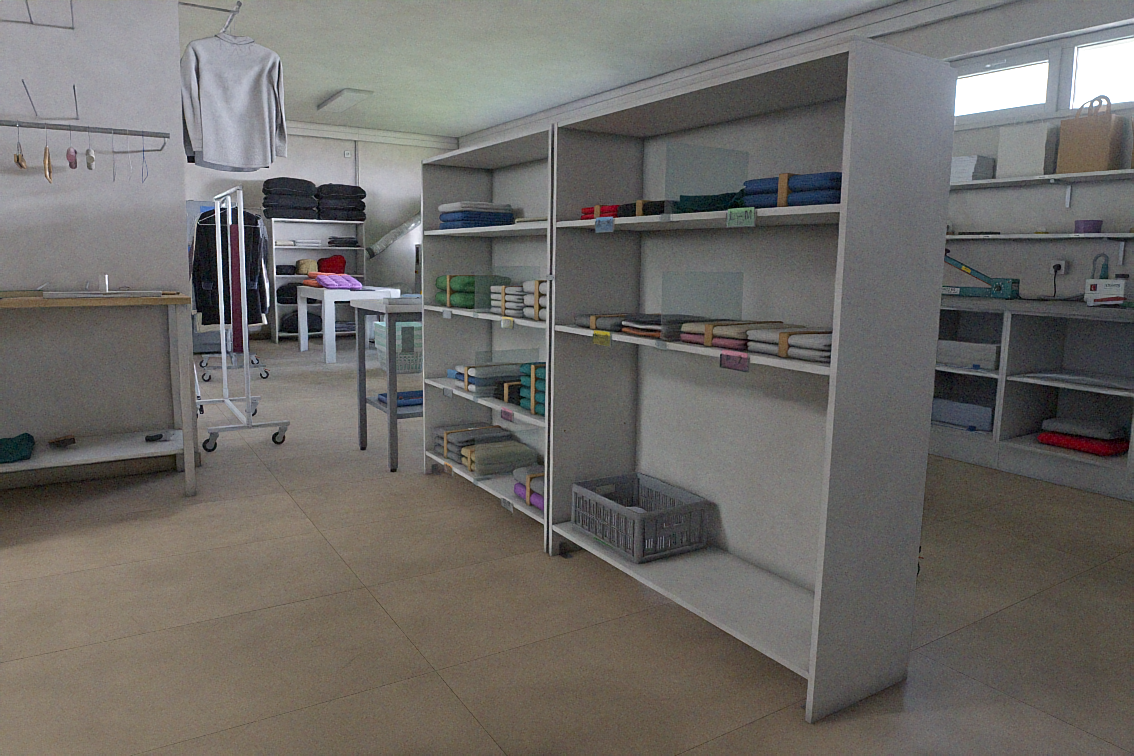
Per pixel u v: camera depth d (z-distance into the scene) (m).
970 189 4.694
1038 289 4.387
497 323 3.853
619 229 2.719
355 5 5.207
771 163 2.257
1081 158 3.975
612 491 2.892
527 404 2.954
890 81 1.630
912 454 1.852
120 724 1.714
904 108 1.667
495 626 2.236
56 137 3.362
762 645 1.902
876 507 1.800
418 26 5.675
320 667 1.987
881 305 1.710
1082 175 3.913
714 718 1.793
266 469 3.841
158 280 3.662
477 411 3.925
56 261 3.424
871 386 1.728
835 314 1.647
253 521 3.080
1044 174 4.173
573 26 5.628
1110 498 3.556
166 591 2.414
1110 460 3.610
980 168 4.466
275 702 1.823
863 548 1.793
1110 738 1.712
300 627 2.202
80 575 2.515
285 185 9.168
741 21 5.429
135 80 3.498
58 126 3.142
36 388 3.444
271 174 9.670
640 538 2.389
